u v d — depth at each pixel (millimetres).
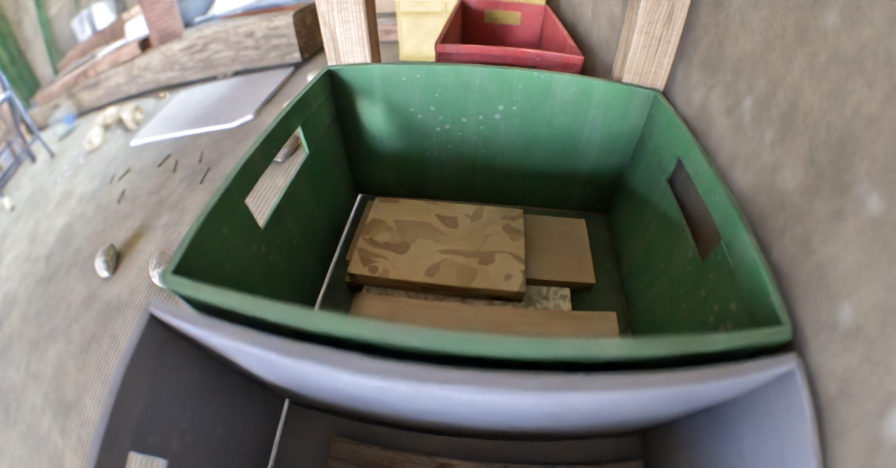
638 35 288
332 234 416
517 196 472
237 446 201
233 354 158
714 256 212
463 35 781
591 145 390
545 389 122
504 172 442
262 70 951
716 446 154
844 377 81
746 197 207
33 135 1122
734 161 223
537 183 449
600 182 432
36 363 233
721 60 227
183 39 840
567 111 360
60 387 228
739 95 209
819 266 122
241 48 854
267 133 254
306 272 349
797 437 87
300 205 327
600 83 326
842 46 86
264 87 811
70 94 937
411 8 769
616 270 407
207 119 711
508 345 136
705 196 230
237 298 148
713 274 211
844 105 96
